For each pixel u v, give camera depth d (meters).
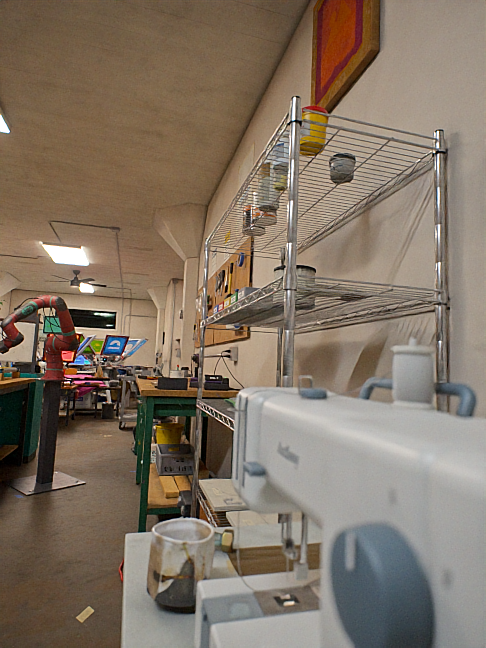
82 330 11.881
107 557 2.207
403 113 1.271
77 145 3.635
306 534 0.427
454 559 0.127
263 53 2.478
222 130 3.309
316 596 0.426
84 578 1.986
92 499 3.113
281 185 1.369
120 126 3.312
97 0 2.160
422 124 1.179
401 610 0.130
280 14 2.199
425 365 0.280
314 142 1.090
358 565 0.146
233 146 3.543
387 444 0.168
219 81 2.738
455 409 0.988
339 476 0.198
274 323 1.930
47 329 3.589
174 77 2.718
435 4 1.161
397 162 1.283
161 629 0.473
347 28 1.601
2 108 3.137
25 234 6.341
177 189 4.468
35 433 4.317
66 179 4.334
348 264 1.537
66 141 3.576
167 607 0.516
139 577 0.585
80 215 5.402
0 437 4.053
